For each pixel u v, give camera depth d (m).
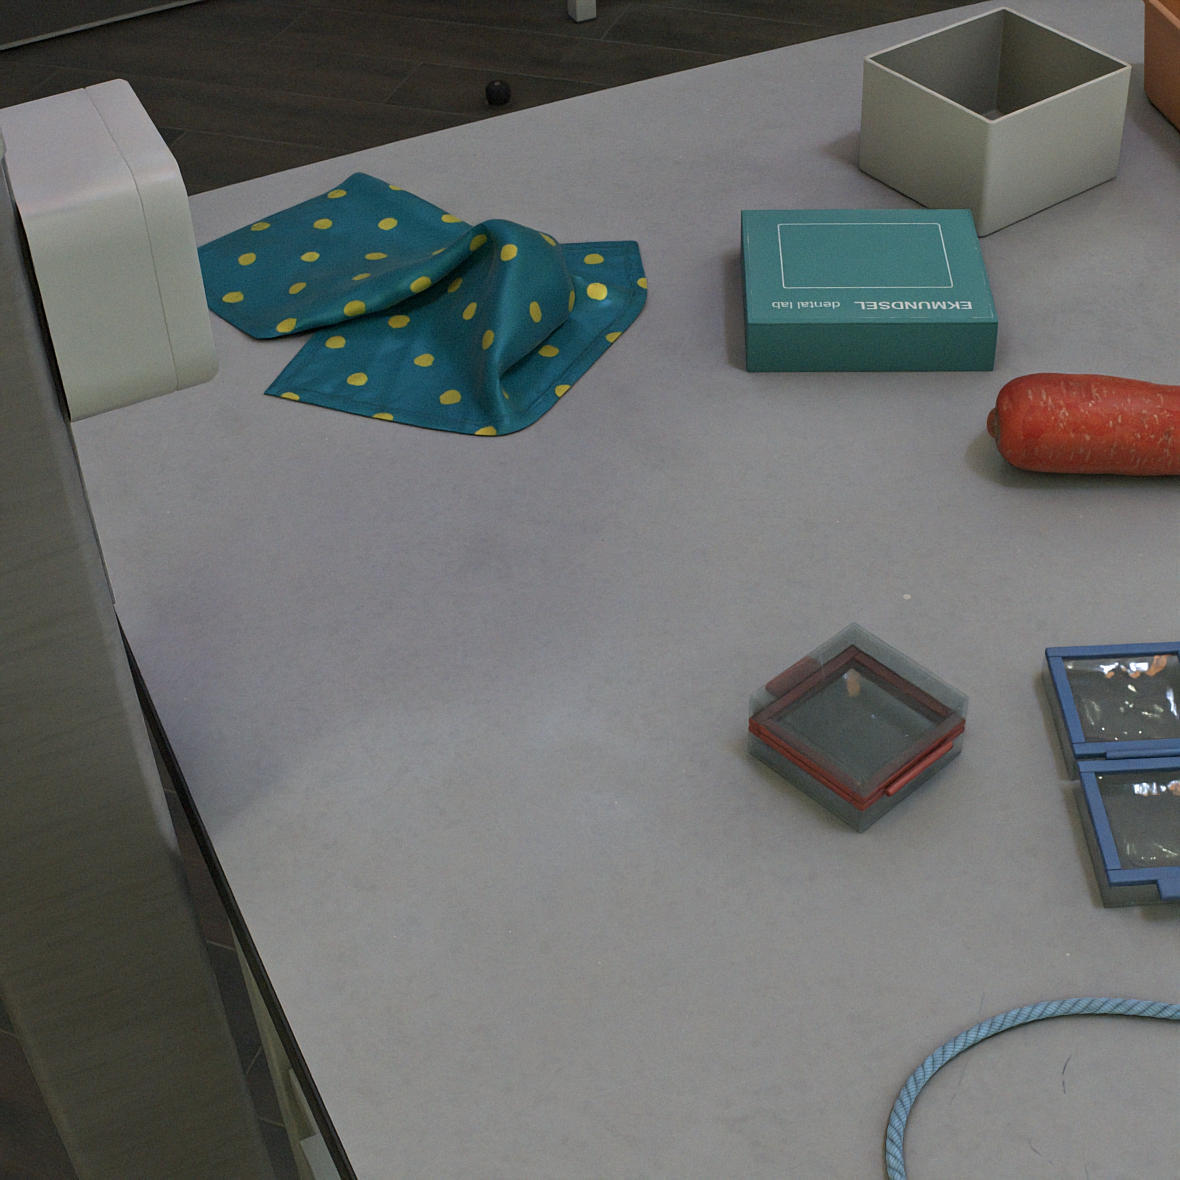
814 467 0.765
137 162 0.474
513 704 0.669
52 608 0.529
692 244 0.898
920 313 0.800
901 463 0.766
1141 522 0.733
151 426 0.803
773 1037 0.559
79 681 0.549
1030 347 0.825
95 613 0.537
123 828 0.591
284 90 2.916
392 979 0.580
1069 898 0.594
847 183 0.938
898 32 1.070
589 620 0.701
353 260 0.891
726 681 0.674
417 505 0.756
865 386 0.807
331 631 0.701
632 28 3.037
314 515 0.753
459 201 0.937
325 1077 0.553
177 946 0.633
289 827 0.629
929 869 0.605
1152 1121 0.530
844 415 0.791
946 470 0.761
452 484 0.765
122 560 0.737
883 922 0.590
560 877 0.609
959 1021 0.560
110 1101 0.666
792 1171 0.524
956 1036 0.551
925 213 0.863
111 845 0.593
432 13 3.111
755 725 0.635
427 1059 0.557
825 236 0.850
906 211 0.865
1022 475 0.757
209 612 0.712
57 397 0.494
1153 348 0.822
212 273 0.893
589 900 0.601
